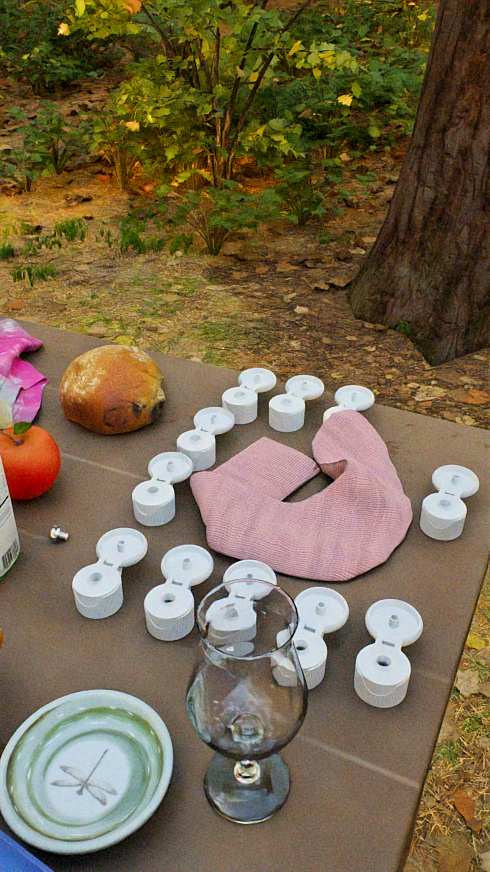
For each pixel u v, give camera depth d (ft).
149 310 9.412
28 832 1.315
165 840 1.379
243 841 1.377
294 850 1.365
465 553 1.967
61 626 1.775
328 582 1.885
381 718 1.578
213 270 10.395
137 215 12.027
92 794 1.419
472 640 5.288
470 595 1.850
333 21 24.915
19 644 1.734
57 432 2.406
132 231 11.102
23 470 2.028
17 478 2.032
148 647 1.725
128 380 2.338
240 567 1.841
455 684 4.997
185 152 12.127
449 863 4.091
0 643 1.577
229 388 2.615
